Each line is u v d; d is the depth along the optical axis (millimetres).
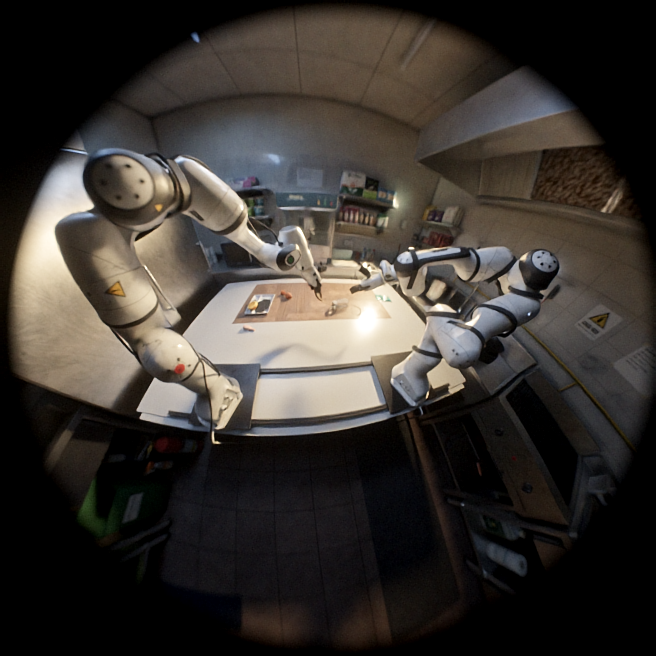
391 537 380
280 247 373
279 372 558
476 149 382
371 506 552
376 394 538
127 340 127
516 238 524
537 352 476
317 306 964
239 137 552
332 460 800
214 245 1289
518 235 503
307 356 648
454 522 376
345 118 577
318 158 864
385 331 846
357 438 937
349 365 614
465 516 329
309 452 828
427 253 331
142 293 123
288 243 383
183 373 184
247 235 327
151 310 147
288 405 467
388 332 842
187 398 382
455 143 265
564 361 302
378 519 481
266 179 931
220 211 174
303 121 569
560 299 325
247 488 550
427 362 404
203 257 924
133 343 137
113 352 232
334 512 522
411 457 811
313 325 815
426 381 469
